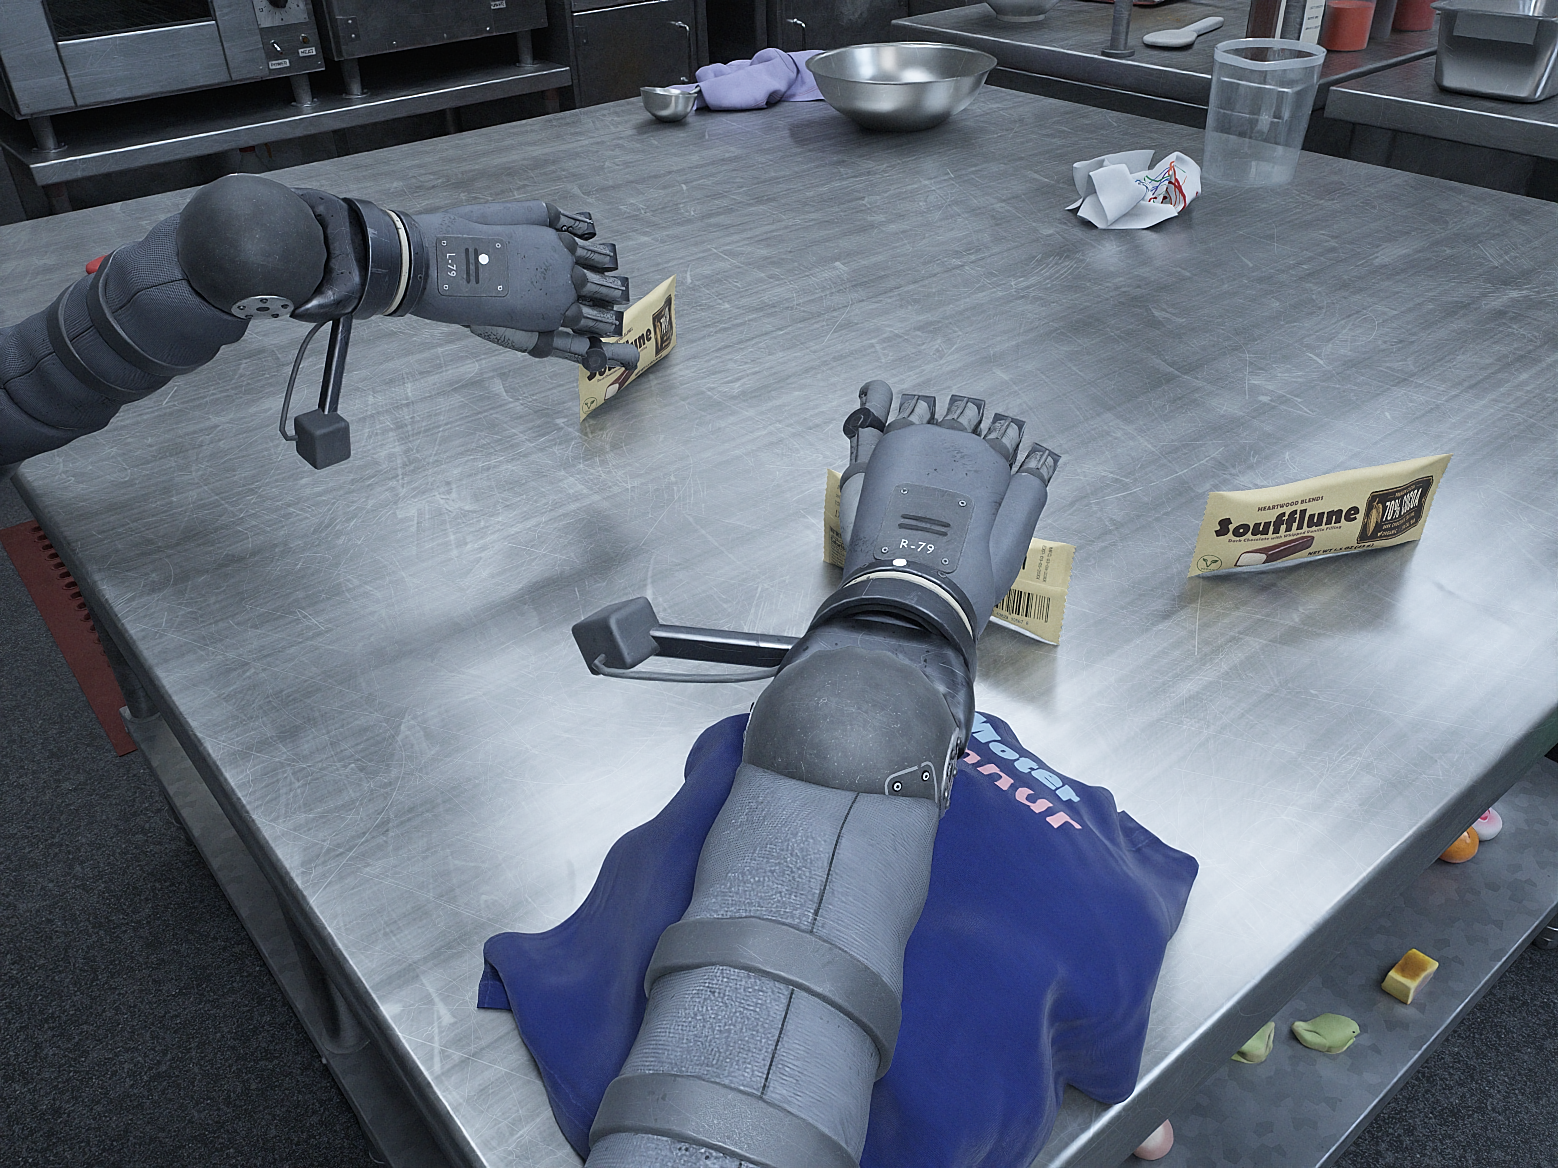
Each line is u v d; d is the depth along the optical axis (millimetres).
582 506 841
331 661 703
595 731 647
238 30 2692
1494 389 951
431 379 1021
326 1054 1211
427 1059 486
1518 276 1145
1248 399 948
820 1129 319
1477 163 2044
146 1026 1531
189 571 786
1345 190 1373
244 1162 1378
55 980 1593
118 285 671
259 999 1559
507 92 3121
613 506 840
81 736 1995
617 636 457
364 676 691
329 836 589
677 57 3397
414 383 1015
